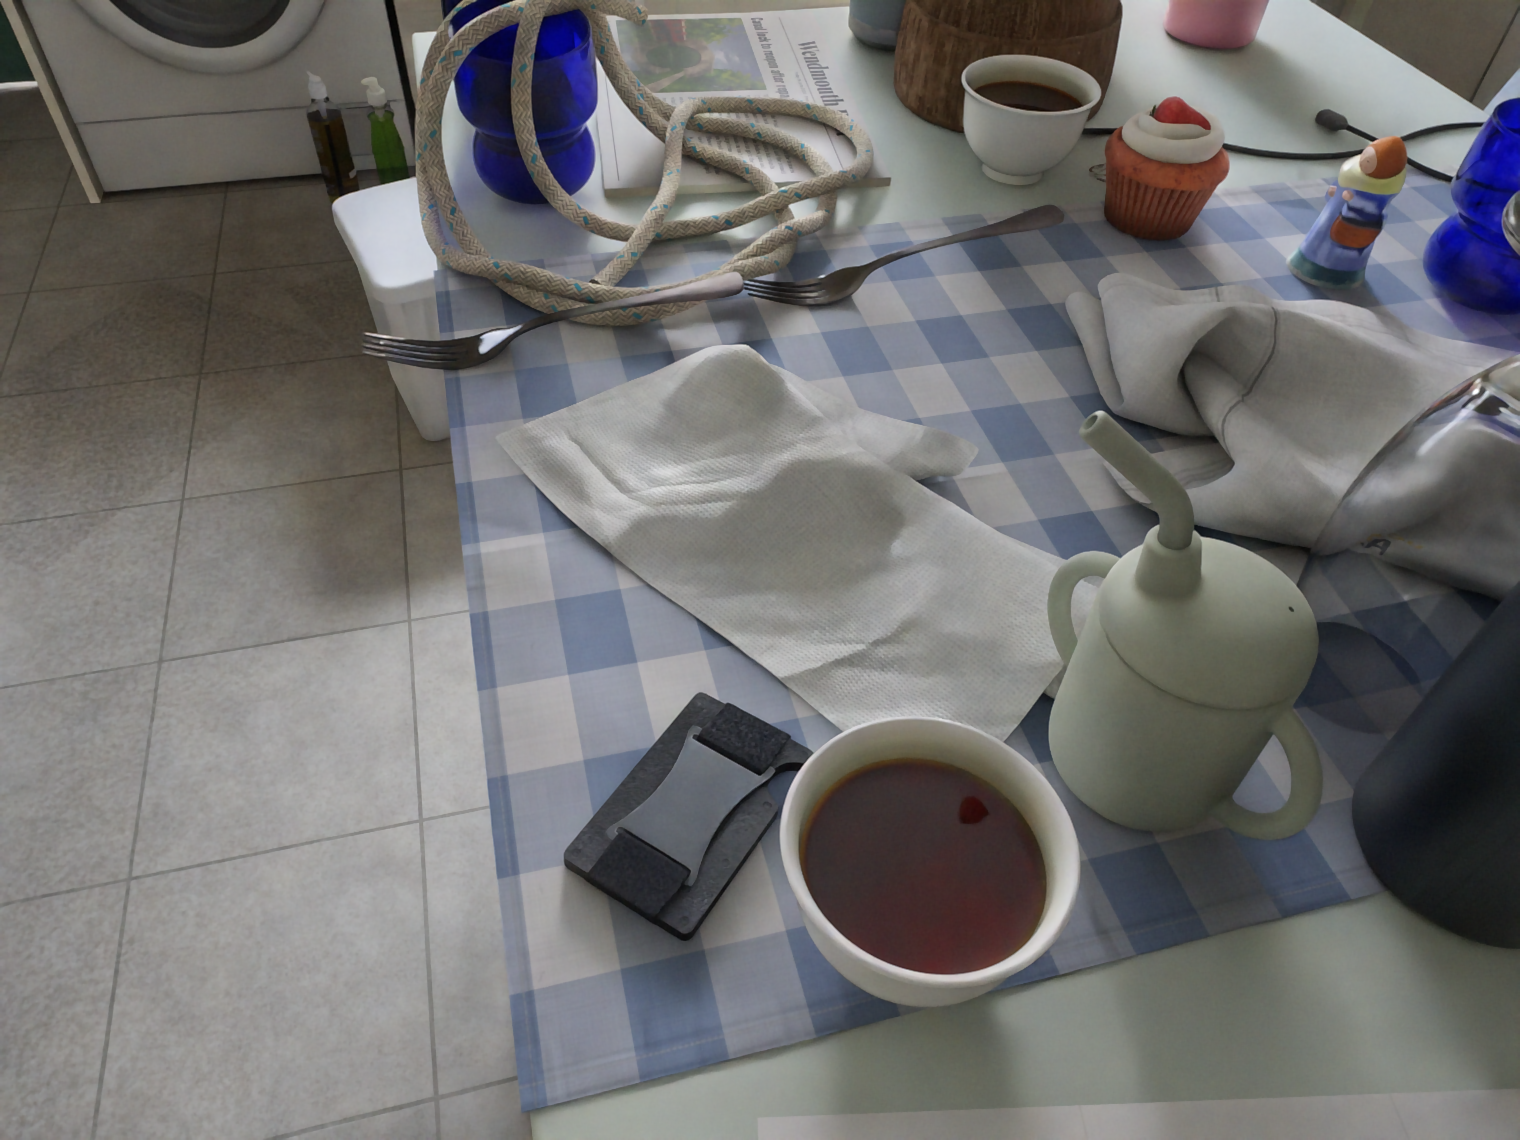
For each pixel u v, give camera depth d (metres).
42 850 1.187
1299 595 0.348
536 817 0.394
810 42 0.873
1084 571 0.392
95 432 1.658
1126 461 0.314
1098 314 0.609
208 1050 1.051
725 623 0.458
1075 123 0.691
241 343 1.824
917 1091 0.335
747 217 0.671
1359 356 0.531
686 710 0.420
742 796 0.393
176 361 1.785
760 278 0.643
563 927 0.366
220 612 1.425
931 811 0.351
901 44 0.792
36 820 1.211
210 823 1.216
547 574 0.476
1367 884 0.388
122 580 1.456
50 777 1.249
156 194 2.146
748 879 0.380
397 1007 1.085
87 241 2.021
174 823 1.215
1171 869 0.389
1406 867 0.374
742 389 0.517
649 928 0.367
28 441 1.638
